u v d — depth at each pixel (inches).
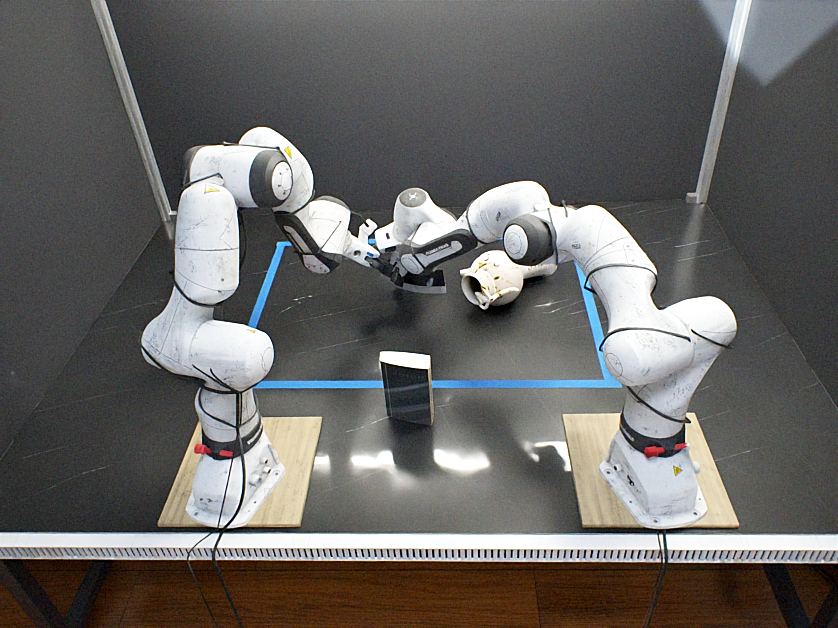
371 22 77.63
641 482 49.92
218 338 46.74
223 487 51.74
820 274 60.60
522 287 75.78
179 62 81.45
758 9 71.71
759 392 60.52
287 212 55.53
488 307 73.21
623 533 49.97
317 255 60.37
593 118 83.27
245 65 81.30
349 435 59.55
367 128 85.41
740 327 67.85
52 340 67.94
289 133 86.31
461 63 79.96
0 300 60.41
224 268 46.29
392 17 77.19
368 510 53.06
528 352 66.88
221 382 47.06
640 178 87.82
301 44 79.49
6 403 60.88
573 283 75.77
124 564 82.57
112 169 80.53
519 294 74.76
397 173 89.00
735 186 78.73
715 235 81.86
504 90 81.68
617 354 44.29
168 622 76.21
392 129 85.34
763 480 52.93
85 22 75.39
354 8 76.79
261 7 77.19
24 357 63.54
